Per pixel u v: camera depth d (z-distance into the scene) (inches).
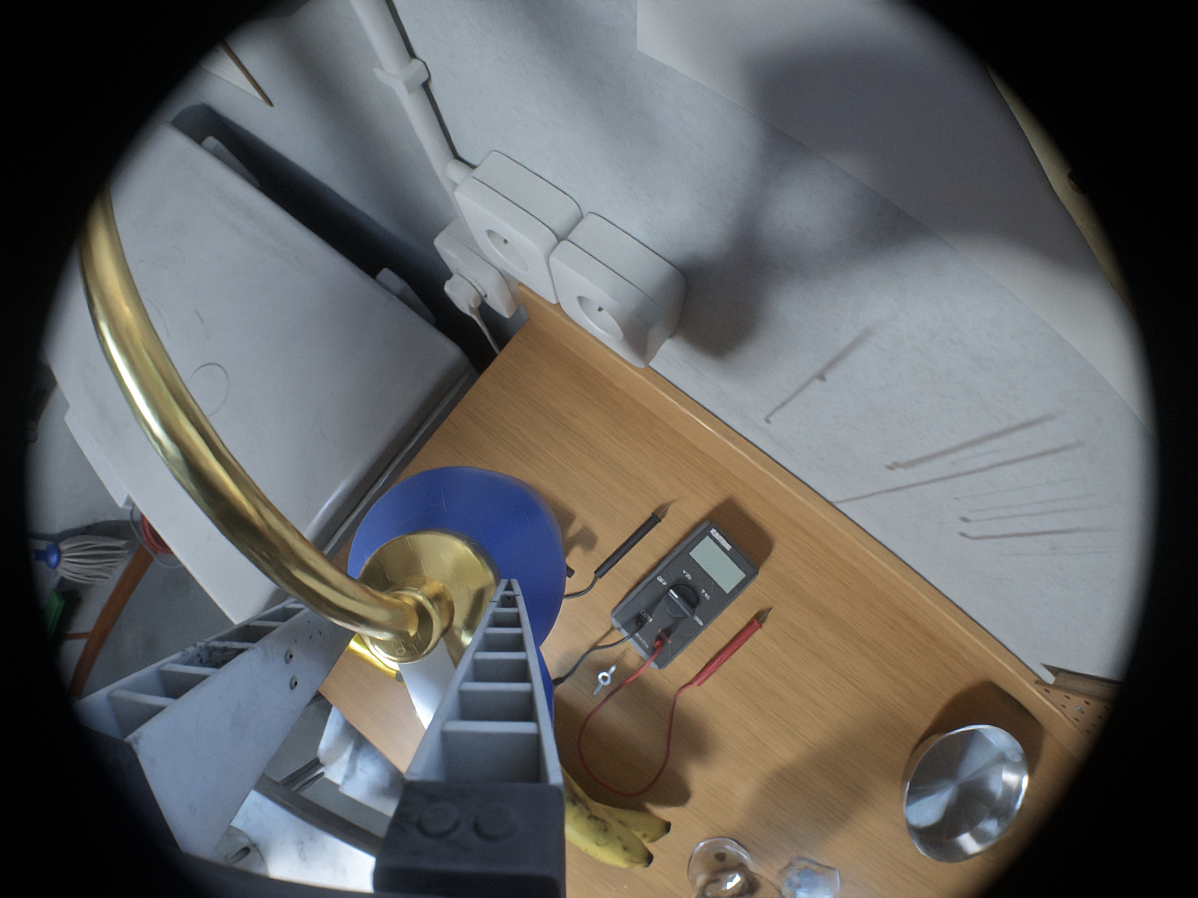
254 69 18.73
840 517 17.49
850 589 20.11
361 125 17.11
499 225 12.37
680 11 5.50
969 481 10.33
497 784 2.24
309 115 19.97
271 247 26.93
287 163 33.08
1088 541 8.61
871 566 18.30
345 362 25.55
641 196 10.17
